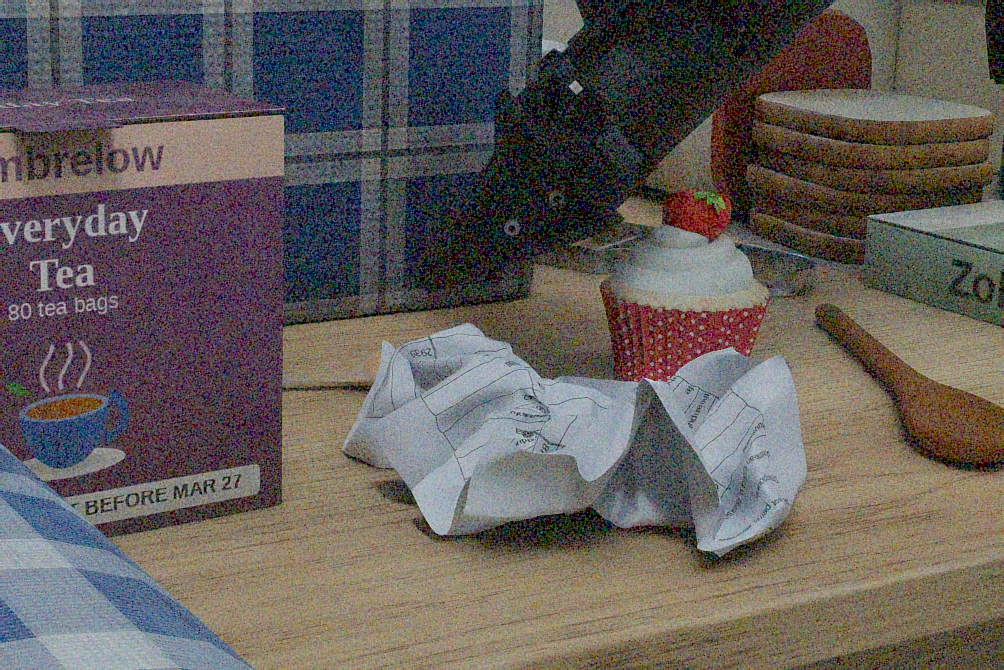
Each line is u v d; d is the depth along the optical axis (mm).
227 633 558
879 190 1035
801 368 848
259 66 848
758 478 637
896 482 705
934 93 1518
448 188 911
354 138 880
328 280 890
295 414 760
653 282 798
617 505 652
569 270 1015
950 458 722
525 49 916
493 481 610
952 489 700
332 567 609
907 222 981
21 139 579
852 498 687
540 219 771
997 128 1466
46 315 596
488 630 566
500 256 770
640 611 583
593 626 571
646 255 807
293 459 708
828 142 1043
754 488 640
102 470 619
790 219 1081
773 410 656
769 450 651
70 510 307
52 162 587
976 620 642
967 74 1486
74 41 804
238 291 633
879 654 693
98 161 595
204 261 623
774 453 653
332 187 880
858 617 613
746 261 813
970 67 1483
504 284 940
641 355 807
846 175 1040
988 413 752
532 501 615
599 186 741
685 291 794
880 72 1547
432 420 659
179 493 637
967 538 652
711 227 806
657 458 648
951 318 943
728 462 653
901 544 645
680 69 749
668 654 576
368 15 870
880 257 990
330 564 611
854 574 618
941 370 853
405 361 696
